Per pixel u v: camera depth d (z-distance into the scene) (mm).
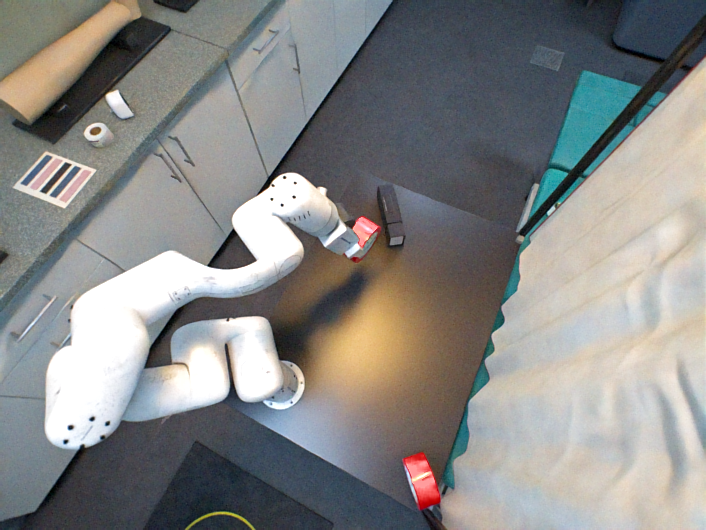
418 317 1068
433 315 1070
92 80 1272
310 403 978
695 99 544
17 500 1347
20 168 1144
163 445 1636
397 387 991
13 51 1267
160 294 521
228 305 1893
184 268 531
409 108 2420
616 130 735
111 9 1243
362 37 2486
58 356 540
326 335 1051
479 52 2625
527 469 564
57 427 456
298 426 956
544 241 977
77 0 1379
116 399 481
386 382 997
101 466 1606
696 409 318
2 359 1073
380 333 1051
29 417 1246
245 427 1661
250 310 1881
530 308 837
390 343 1039
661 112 607
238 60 1471
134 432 1659
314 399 982
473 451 866
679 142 562
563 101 2425
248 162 1835
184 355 659
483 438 835
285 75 1821
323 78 2207
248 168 1857
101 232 1208
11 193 1106
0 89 1063
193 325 687
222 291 549
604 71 2531
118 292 503
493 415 781
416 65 2581
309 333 1054
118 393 479
